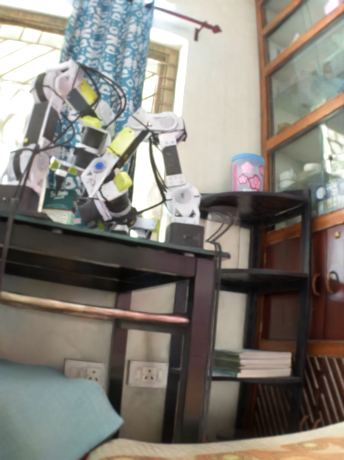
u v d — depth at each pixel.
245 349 1.486
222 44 1.899
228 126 1.784
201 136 1.710
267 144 1.779
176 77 1.855
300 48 1.622
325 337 1.218
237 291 1.584
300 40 1.617
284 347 1.403
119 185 0.893
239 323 1.598
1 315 1.237
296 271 1.441
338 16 1.367
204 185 1.663
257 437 1.407
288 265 1.494
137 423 1.342
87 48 1.400
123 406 1.337
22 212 0.671
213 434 1.448
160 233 1.640
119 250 0.757
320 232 1.353
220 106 1.792
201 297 0.802
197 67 1.792
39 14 1.622
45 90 0.789
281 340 1.426
